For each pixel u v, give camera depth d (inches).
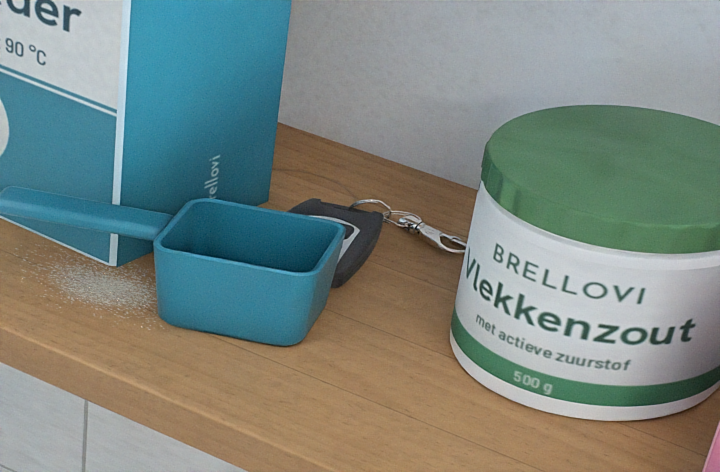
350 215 30.06
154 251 26.45
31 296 27.75
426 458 24.88
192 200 27.64
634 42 29.62
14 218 29.51
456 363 27.08
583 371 25.39
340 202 31.33
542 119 26.36
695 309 24.87
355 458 24.74
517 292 25.17
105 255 28.58
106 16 26.03
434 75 32.16
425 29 31.77
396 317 28.11
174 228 26.99
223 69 28.18
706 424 26.20
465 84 31.89
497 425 25.73
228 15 27.58
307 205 30.27
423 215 31.17
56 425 42.81
